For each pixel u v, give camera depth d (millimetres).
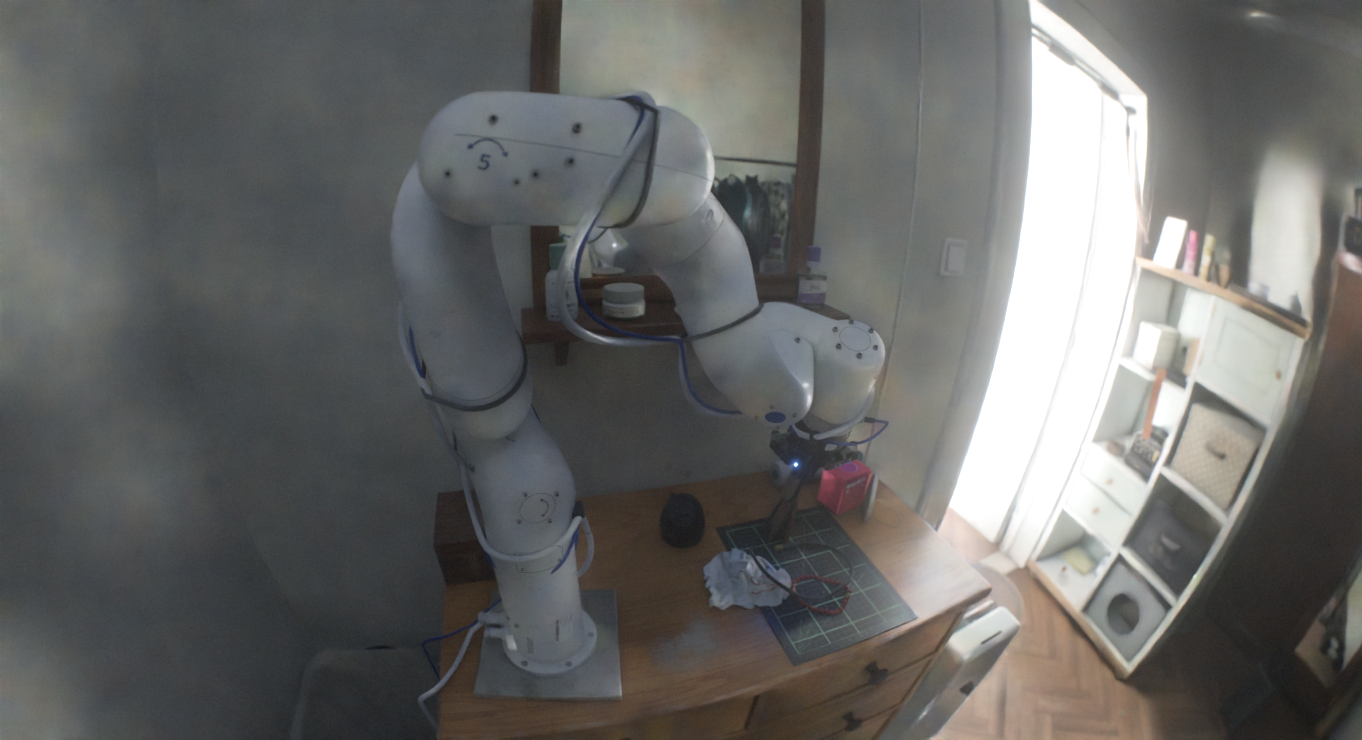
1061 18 737
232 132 490
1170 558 978
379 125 573
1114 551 1232
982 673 889
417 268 326
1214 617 1082
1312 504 599
